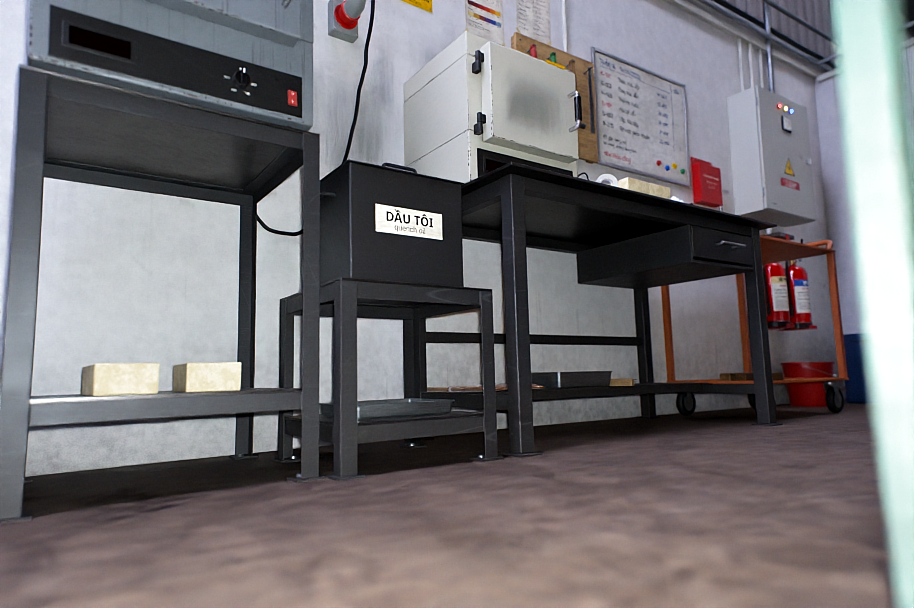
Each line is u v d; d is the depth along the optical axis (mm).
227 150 1483
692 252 2153
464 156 1838
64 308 1588
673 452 1607
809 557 710
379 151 2194
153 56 1223
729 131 3623
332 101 2106
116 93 1174
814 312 3992
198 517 985
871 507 957
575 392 2108
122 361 1649
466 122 1838
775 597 588
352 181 1454
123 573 712
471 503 1026
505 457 1574
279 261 1931
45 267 1575
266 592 630
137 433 1650
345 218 1460
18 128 1076
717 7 3587
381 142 2203
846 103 424
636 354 2908
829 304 4126
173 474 1451
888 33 408
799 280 3606
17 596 653
